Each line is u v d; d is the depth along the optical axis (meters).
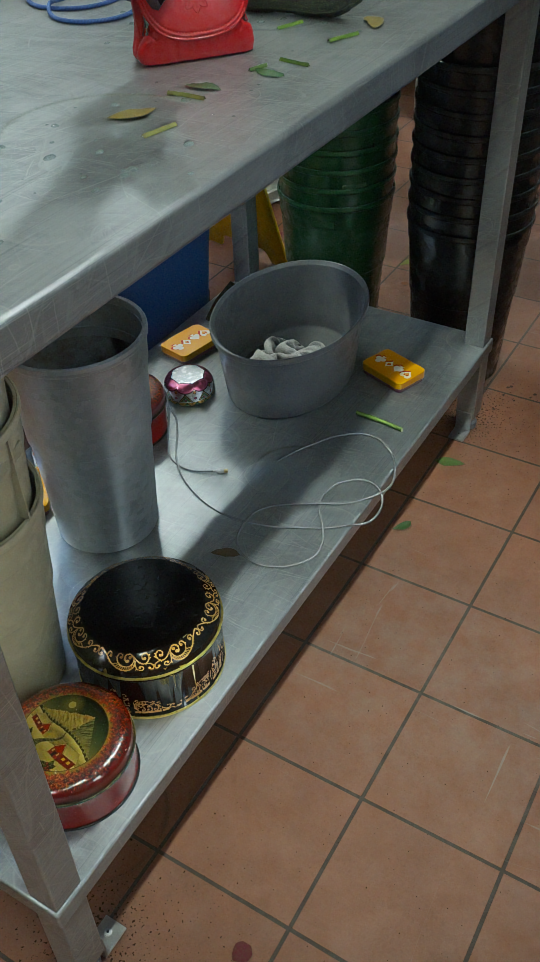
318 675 1.433
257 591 1.301
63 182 0.765
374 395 1.648
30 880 0.950
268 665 1.451
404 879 1.188
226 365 1.567
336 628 1.503
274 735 1.355
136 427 1.248
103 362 1.141
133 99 0.912
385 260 2.448
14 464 0.938
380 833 1.235
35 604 1.059
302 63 0.970
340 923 1.149
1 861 1.015
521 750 1.323
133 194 0.743
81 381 1.145
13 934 1.154
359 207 1.871
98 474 1.258
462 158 1.654
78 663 1.150
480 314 1.712
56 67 0.994
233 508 1.434
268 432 1.577
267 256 2.488
